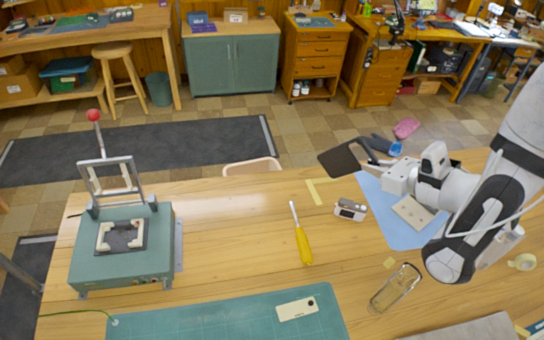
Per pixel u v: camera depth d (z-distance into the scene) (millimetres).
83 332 568
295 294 648
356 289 662
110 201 809
